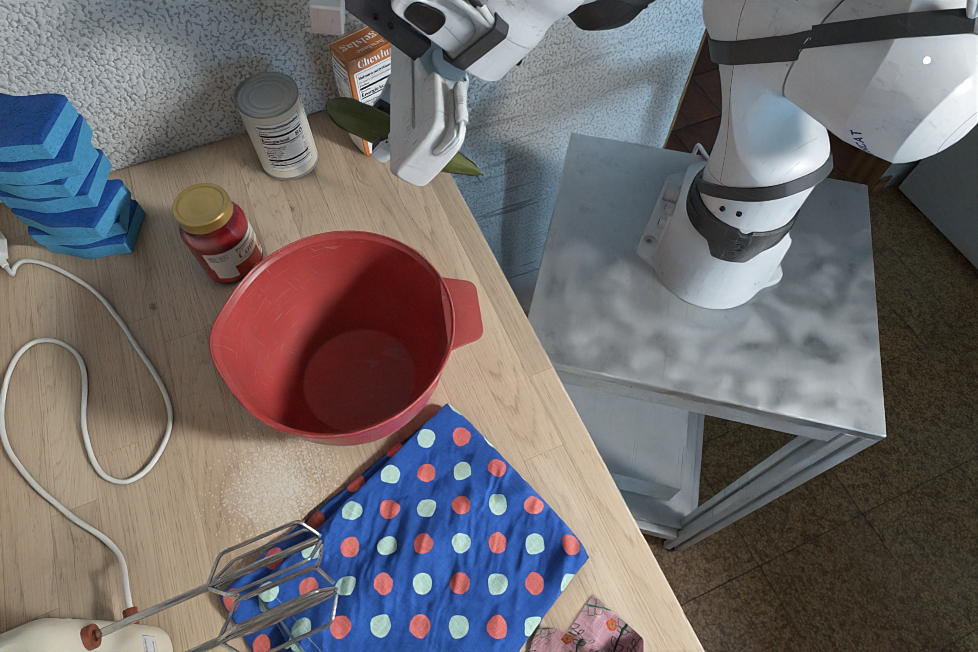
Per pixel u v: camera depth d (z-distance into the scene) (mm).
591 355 758
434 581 570
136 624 523
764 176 610
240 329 589
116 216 714
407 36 538
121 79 732
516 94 1007
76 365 685
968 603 1402
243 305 590
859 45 475
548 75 1001
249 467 632
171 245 764
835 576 1428
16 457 633
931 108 458
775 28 514
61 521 605
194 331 707
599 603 571
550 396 671
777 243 706
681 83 1152
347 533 590
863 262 827
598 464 635
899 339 1726
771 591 1411
